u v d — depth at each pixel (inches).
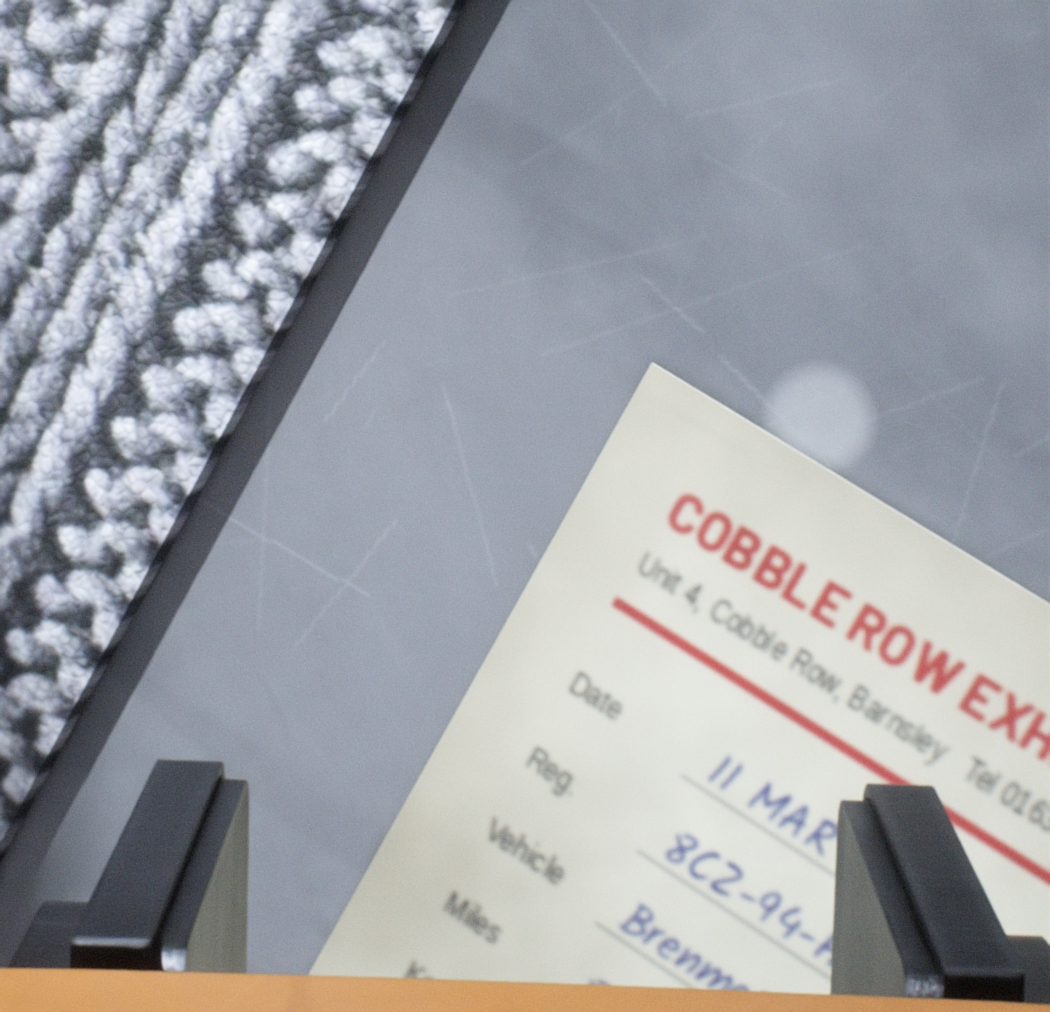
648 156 10.24
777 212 10.09
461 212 10.51
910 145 9.91
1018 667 9.88
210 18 10.65
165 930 6.47
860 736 10.09
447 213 10.53
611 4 10.25
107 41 10.81
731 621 10.23
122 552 10.94
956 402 9.91
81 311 10.93
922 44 9.87
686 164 10.20
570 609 10.44
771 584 10.17
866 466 10.04
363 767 10.81
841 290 10.03
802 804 10.19
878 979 6.78
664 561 10.30
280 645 10.90
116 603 10.97
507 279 10.47
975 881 6.82
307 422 10.79
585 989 4.85
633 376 10.32
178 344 10.80
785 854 10.22
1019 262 9.80
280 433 10.83
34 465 11.05
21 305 11.02
